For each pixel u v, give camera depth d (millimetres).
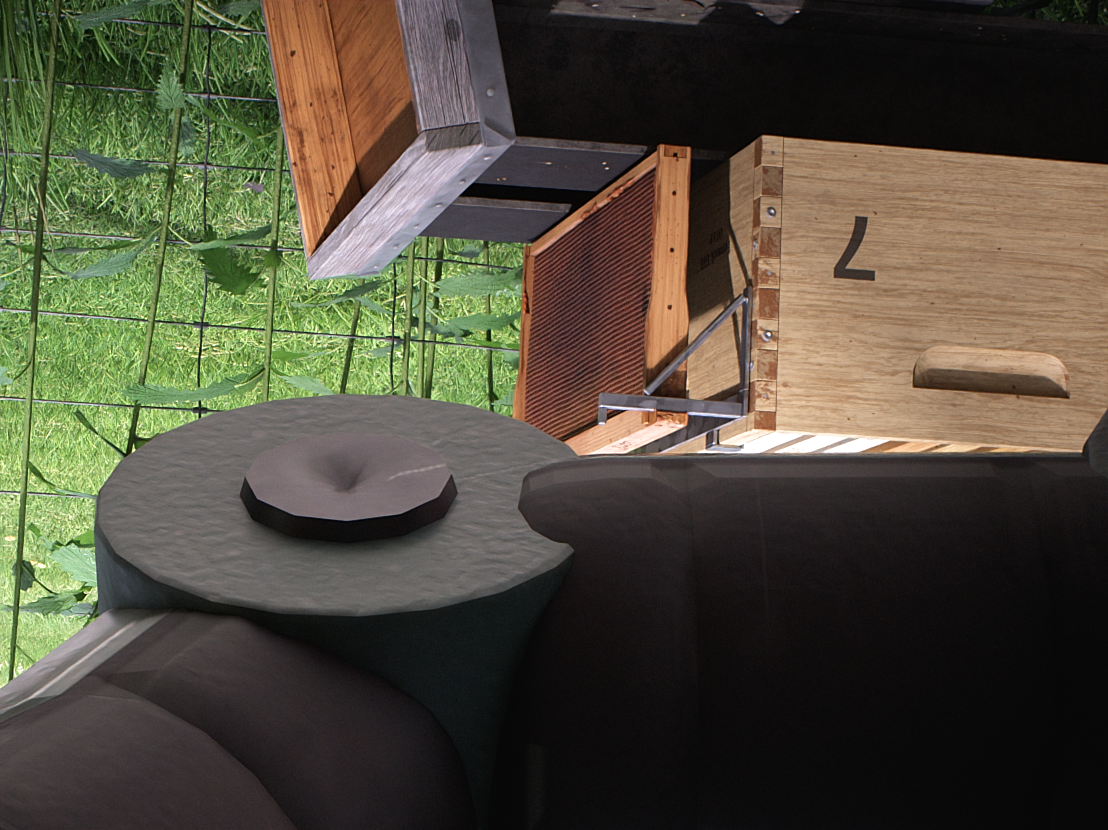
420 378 3999
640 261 2669
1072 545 73
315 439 78
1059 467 75
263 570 73
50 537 9435
